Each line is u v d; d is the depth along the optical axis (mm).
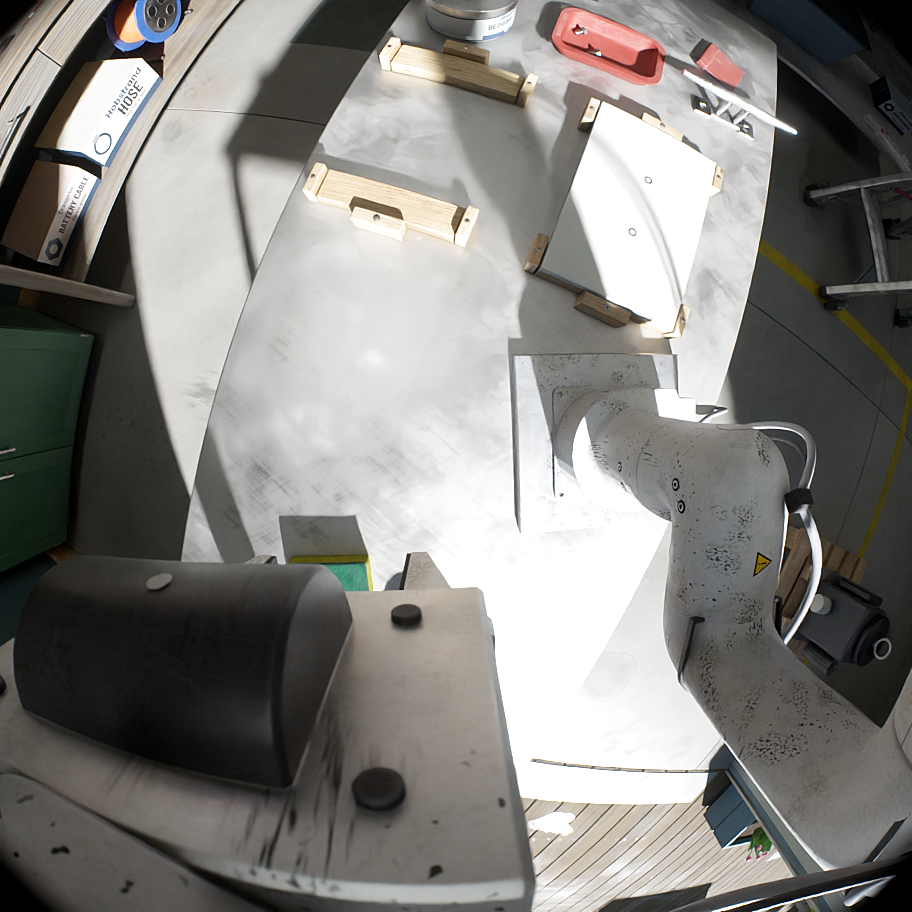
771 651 192
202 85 1012
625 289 430
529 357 461
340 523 499
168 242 1114
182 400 1197
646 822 1559
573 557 511
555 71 413
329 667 60
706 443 228
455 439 486
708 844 1665
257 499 493
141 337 1160
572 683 542
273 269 452
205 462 485
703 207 413
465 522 501
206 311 1157
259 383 472
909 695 69
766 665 183
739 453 207
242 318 460
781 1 598
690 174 406
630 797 1504
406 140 430
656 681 1386
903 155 781
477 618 78
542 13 393
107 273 1118
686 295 464
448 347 471
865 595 960
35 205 726
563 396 463
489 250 454
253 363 468
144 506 1248
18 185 754
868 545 1338
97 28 615
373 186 421
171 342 1167
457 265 456
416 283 459
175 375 1184
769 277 1162
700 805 1562
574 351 473
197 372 1185
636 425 337
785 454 1259
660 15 386
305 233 446
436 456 489
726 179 437
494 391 479
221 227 1115
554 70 413
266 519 497
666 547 1298
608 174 408
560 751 1430
